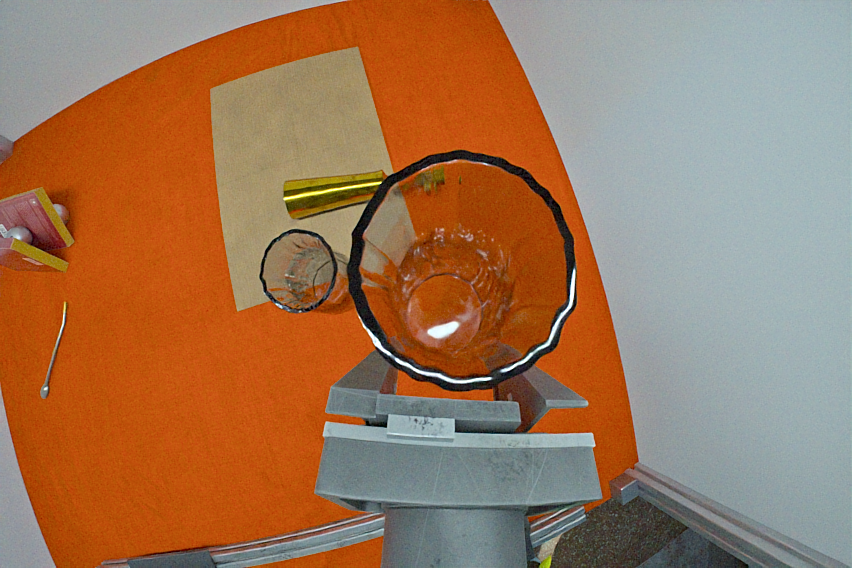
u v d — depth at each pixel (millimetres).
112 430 357
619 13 269
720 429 299
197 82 412
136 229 385
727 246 253
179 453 375
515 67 497
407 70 466
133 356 373
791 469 205
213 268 402
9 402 317
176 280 392
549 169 488
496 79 488
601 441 470
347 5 460
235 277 403
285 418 404
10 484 283
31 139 348
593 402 472
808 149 149
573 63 378
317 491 80
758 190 203
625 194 380
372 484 83
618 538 1285
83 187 369
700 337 314
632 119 322
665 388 390
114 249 376
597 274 487
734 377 272
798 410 198
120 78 387
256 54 430
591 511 1271
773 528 222
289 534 383
